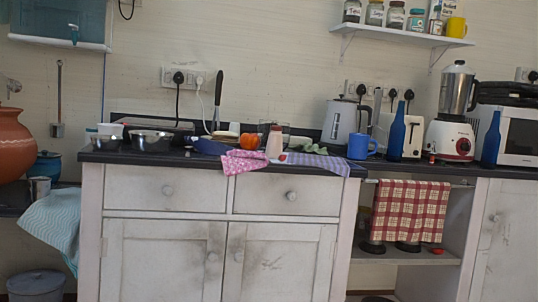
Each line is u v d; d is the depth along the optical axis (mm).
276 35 1861
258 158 1262
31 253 1779
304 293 1417
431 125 1799
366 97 1964
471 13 2054
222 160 1237
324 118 1973
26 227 1334
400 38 1883
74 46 1498
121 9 1705
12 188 1573
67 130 1732
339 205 1384
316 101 1950
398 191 1524
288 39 1875
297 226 1363
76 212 1378
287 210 1346
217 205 1292
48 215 1361
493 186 1701
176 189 1257
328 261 1409
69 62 1693
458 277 1743
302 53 1899
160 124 1516
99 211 1214
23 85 1670
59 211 1373
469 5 2045
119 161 1180
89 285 1242
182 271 1310
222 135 1574
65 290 1835
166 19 1749
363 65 1973
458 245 1756
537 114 1767
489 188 1698
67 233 1352
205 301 1334
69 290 1838
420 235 1582
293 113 1935
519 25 2124
